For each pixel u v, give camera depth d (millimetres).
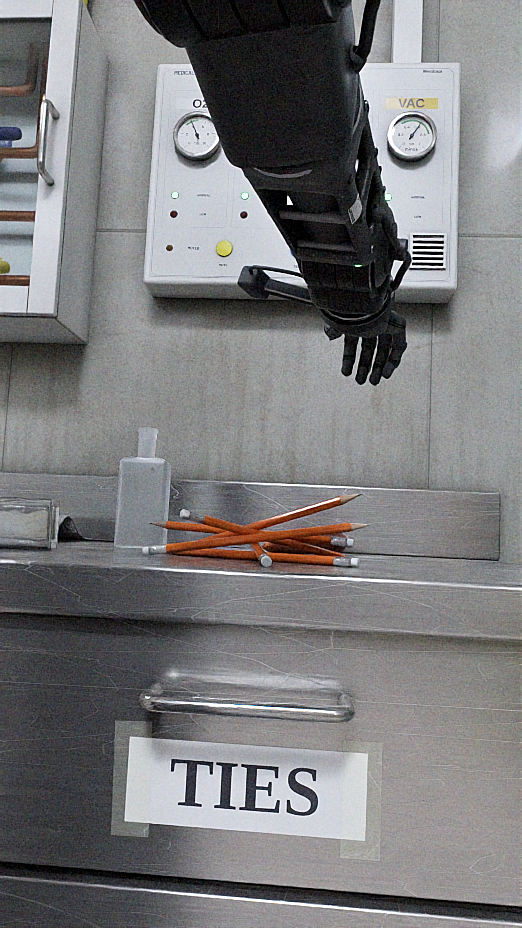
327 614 411
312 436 927
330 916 402
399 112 902
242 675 424
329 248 443
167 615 418
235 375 943
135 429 946
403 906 406
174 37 259
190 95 926
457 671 415
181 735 423
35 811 424
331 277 482
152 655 429
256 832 413
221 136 310
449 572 506
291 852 411
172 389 948
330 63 271
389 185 893
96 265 975
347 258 442
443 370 923
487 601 405
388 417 922
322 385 933
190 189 912
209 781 418
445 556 880
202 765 419
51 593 425
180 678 426
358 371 694
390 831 408
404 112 885
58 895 414
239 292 921
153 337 958
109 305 967
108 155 991
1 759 429
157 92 932
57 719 429
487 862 402
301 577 415
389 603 409
